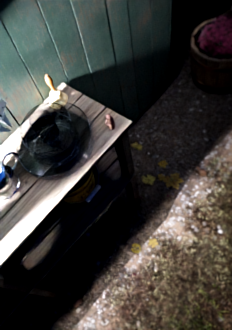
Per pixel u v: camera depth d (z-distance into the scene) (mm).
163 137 1903
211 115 1856
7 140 1242
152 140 1921
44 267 1355
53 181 1072
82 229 1374
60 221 1431
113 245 1706
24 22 993
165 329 1440
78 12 1127
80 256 1744
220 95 1896
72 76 1309
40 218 1022
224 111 1838
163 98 2035
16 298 1336
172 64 2138
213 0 2200
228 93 1883
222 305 1404
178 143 1849
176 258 1546
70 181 1047
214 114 1852
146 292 1539
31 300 1729
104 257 1694
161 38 1633
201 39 1736
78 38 1204
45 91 1247
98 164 1499
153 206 1727
